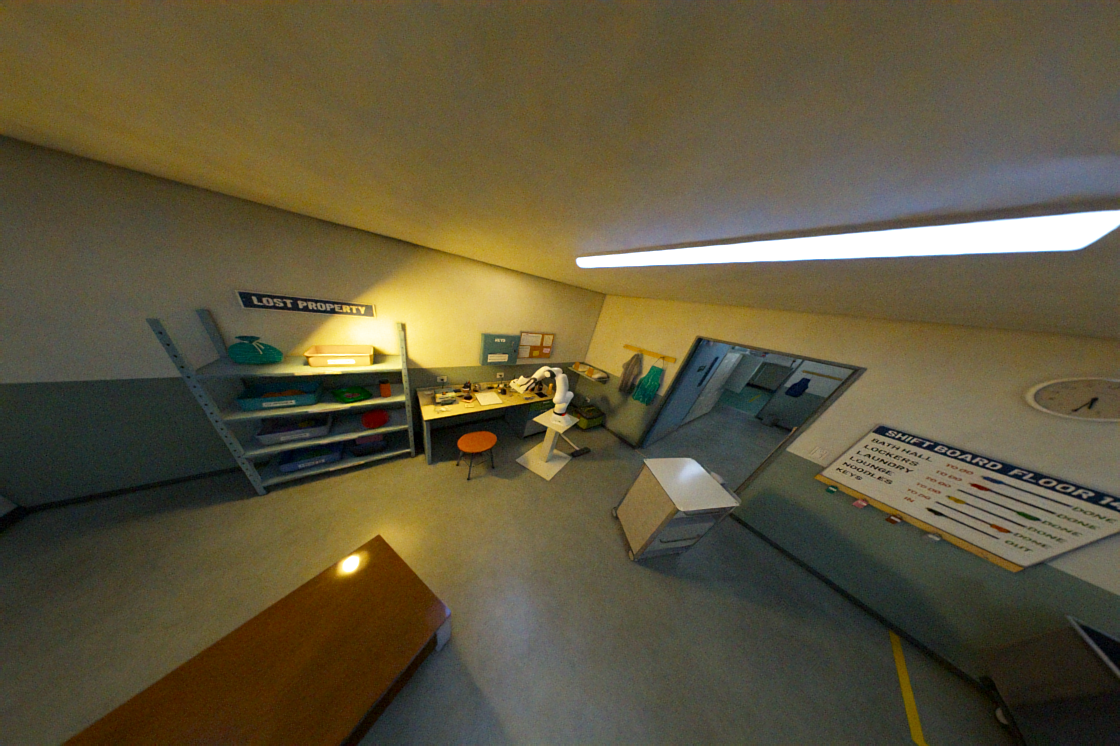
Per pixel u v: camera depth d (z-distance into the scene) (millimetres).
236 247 1185
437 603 920
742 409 5151
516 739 841
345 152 498
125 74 371
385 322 1729
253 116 425
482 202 643
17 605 940
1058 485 990
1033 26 159
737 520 2000
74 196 910
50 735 715
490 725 859
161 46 304
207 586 1083
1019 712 899
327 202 924
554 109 295
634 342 2686
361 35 245
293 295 1387
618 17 193
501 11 203
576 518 1767
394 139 420
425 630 843
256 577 1142
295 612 831
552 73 249
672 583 1437
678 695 1005
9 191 844
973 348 1118
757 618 1333
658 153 340
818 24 176
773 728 963
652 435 2814
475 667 985
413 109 338
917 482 1265
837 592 1557
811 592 1528
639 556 1451
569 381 3484
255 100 379
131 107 468
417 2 207
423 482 1848
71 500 1296
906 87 206
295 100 363
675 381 2382
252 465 1433
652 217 552
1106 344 908
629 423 2860
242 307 1290
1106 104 194
